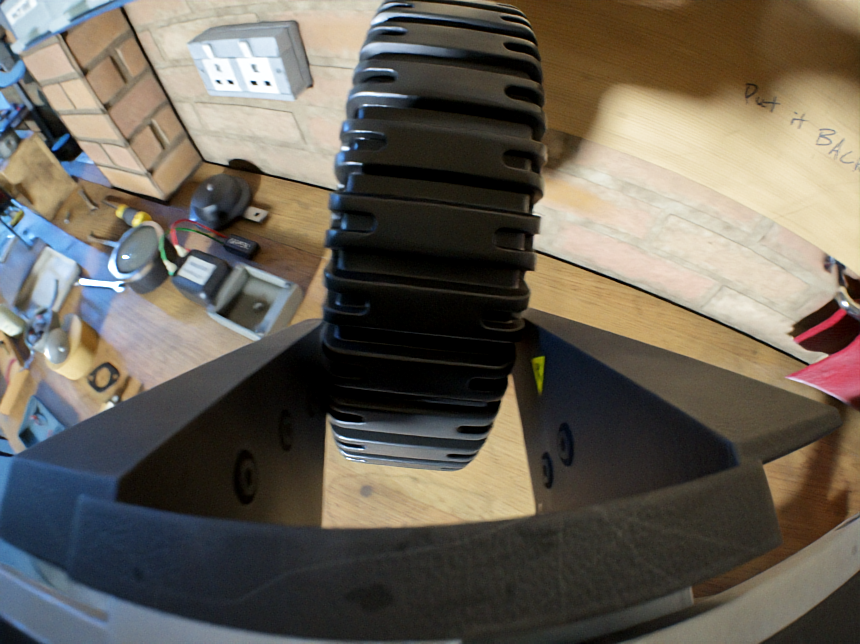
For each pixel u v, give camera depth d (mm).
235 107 501
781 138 209
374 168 84
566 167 394
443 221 85
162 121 535
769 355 441
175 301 531
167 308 527
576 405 67
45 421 448
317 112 464
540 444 89
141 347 503
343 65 383
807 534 324
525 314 105
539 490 89
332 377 99
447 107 85
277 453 68
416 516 399
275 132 524
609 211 416
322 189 599
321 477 96
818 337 341
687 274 435
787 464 373
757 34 158
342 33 342
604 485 54
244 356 73
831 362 300
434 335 93
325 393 106
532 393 95
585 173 389
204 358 490
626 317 481
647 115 265
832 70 137
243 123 529
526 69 89
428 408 107
